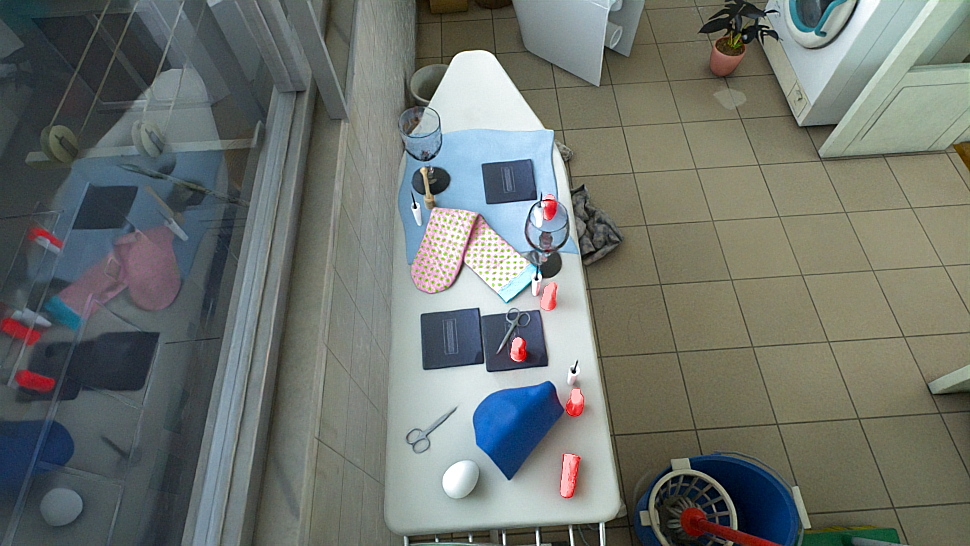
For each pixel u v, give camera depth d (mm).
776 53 2349
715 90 2359
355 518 1003
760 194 2077
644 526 1364
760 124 2255
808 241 1968
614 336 1805
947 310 1821
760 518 1436
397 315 920
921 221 1999
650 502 1297
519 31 2586
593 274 1923
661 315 1838
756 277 1901
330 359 914
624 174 2142
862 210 2029
